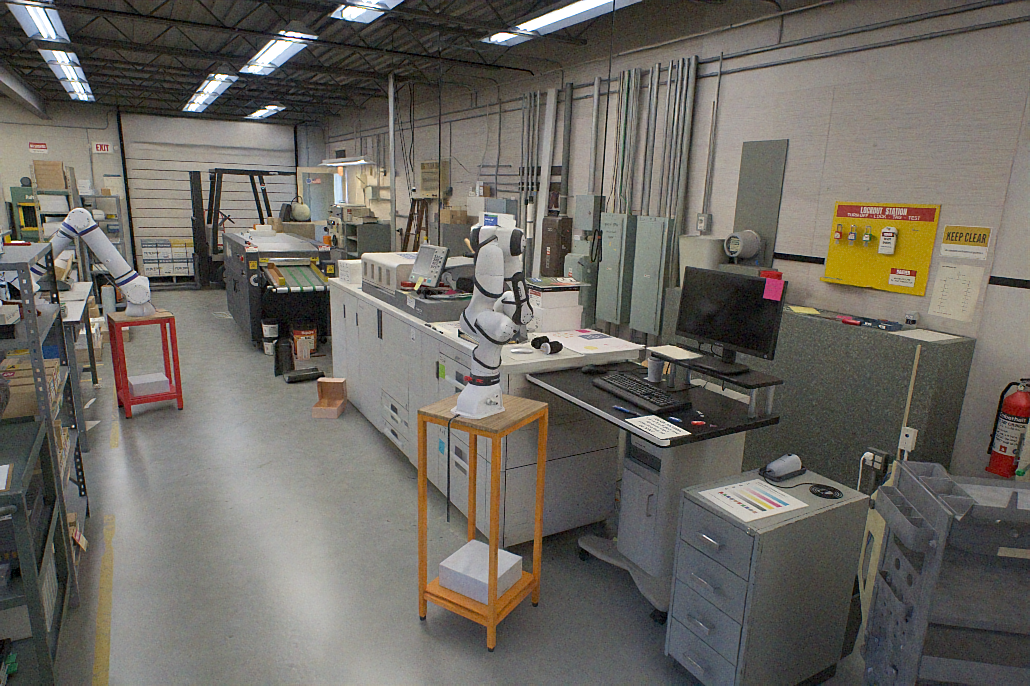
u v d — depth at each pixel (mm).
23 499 1931
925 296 3471
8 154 11064
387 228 9661
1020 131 3050
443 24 6303
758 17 4157
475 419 2429
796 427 3887
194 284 11291
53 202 8162
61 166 8102
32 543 1988
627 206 5339
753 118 4308
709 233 4733
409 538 3380
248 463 4217
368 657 2515
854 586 2632
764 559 2070
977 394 3316
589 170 5755
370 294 4739
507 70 6997
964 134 3236
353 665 2471
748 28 4298
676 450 2765
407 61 8062
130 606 2768
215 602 2813
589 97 5790
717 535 2183
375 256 4674
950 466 3463
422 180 9033
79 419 4240
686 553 2322
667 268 5021
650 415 2536
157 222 12334
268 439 4624
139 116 11781
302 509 3644
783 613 2200
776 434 4017
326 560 3156
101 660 2452
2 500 1904
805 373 3797
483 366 2478
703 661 2297
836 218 3858
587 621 2771
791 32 4028
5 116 10932
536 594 2834
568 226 6178
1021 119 3028
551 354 3193
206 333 7783
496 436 2339
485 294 2418
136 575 2986
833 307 3939
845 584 2367
